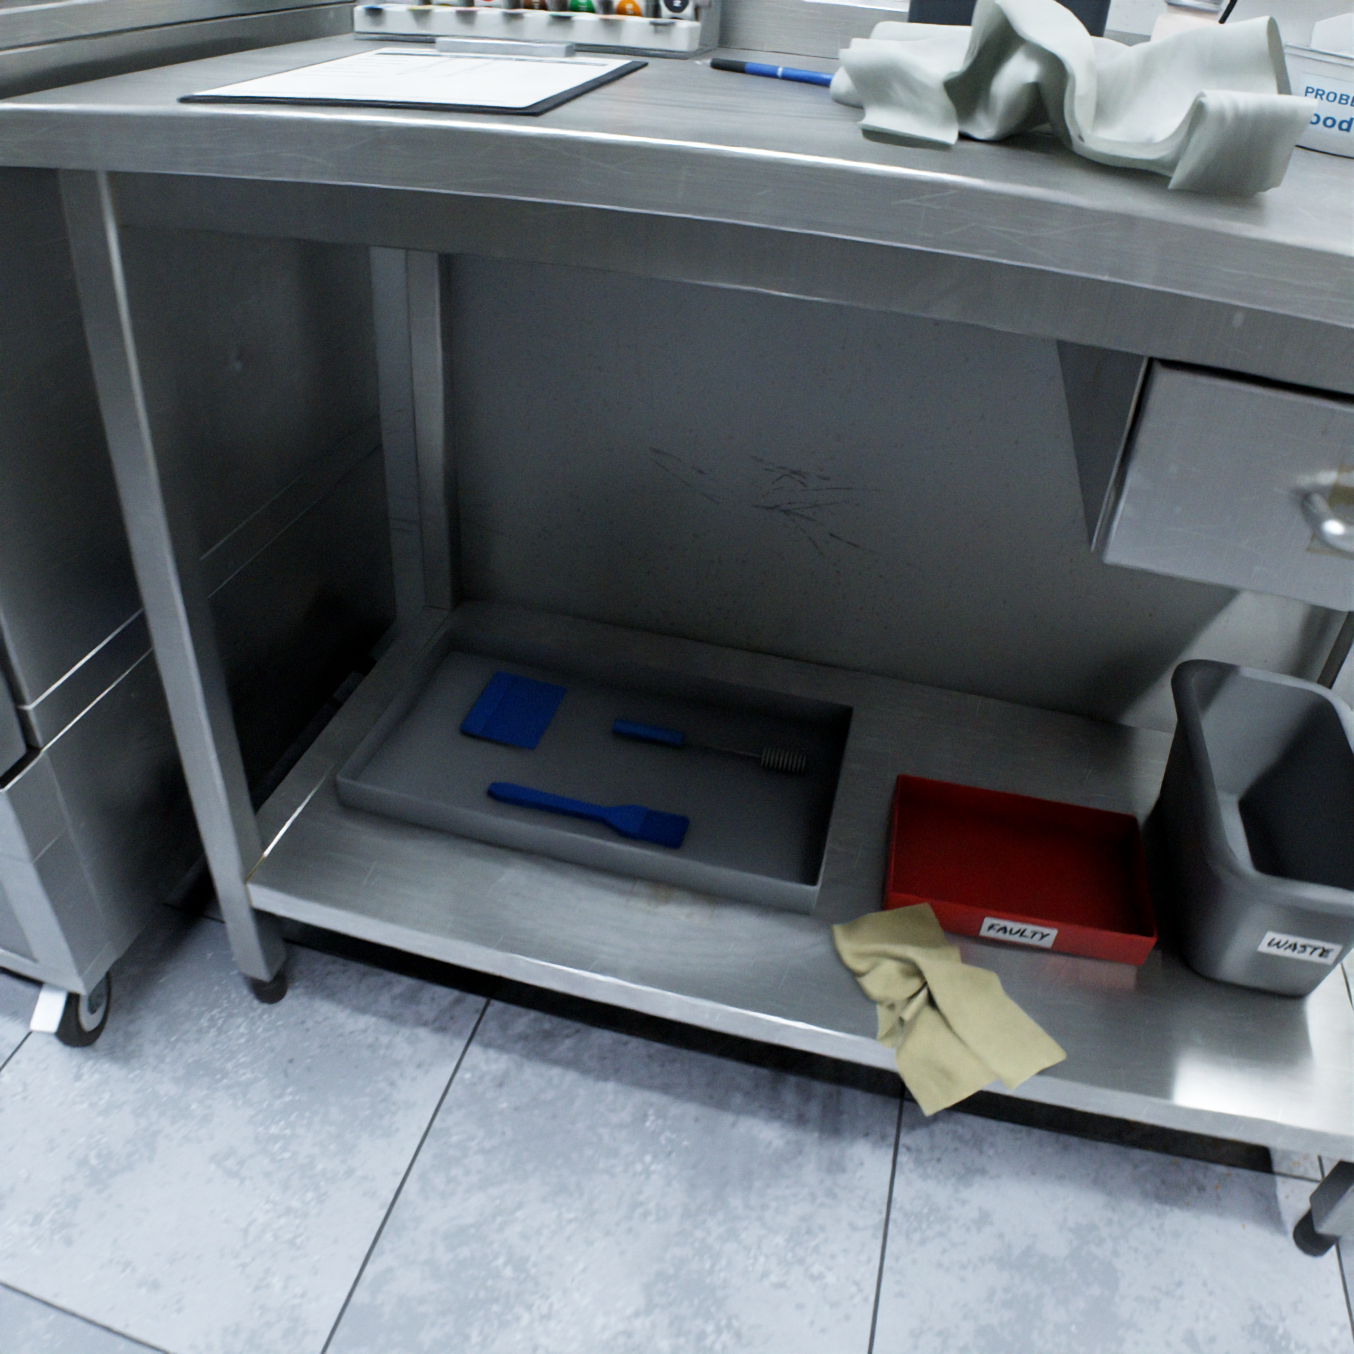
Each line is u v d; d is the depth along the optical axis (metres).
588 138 0.564
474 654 1.367
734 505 1.347
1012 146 0.636
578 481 1.381
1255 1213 1.018
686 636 1.471
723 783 1.205
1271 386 0.575
